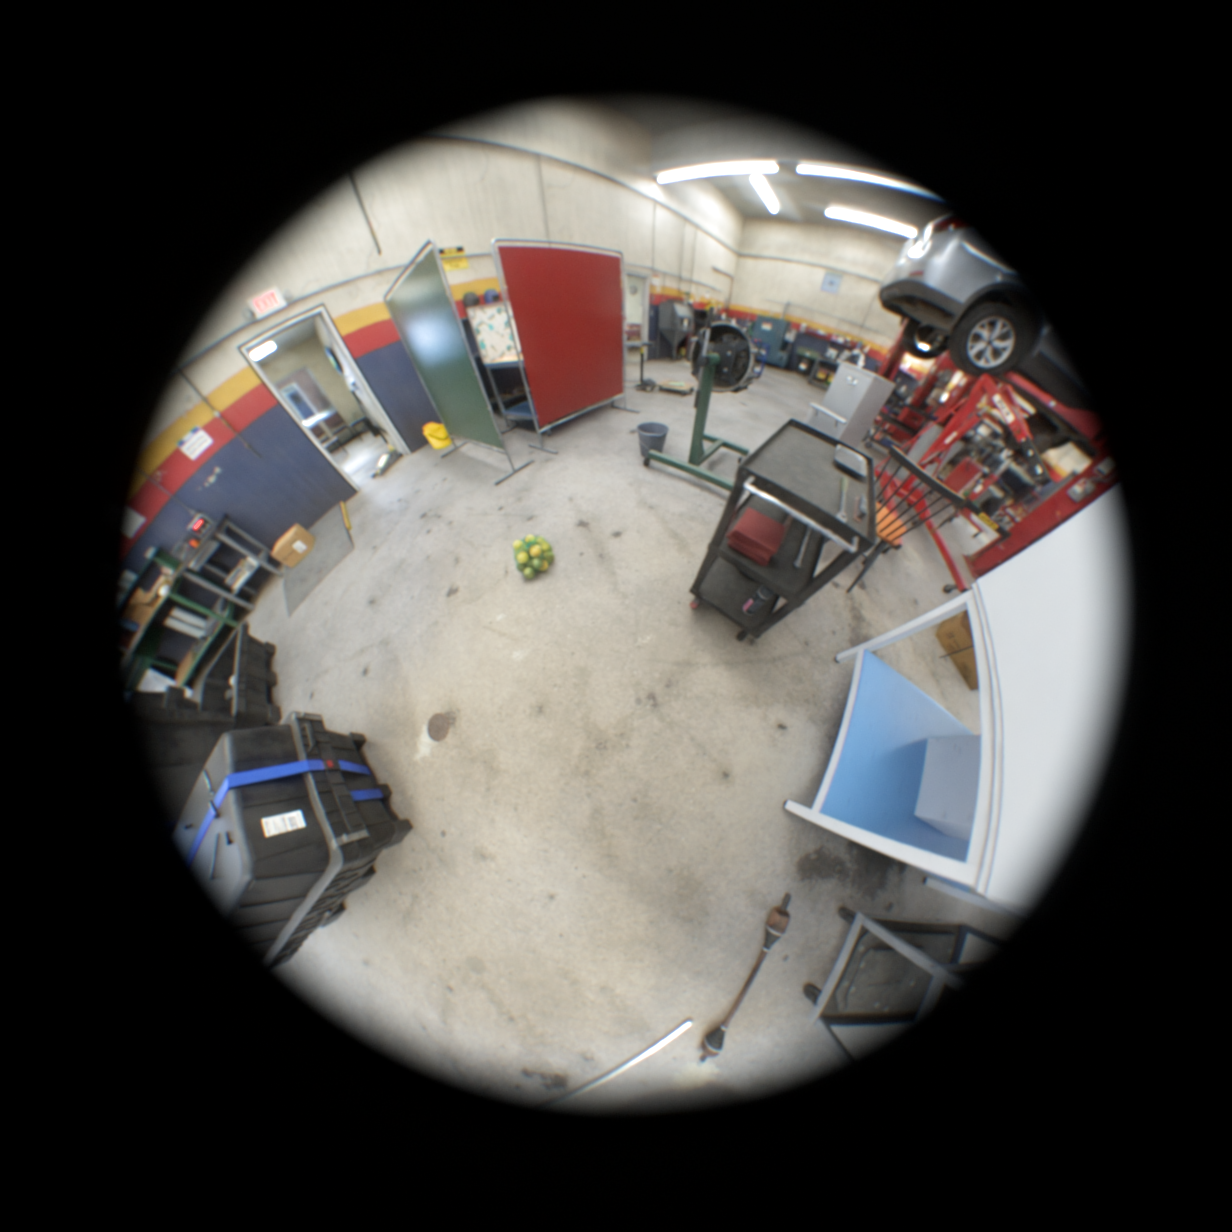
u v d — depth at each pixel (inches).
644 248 100.99
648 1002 14.51
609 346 75.20
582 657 44.71
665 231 95.86
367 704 38.15
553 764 35.31
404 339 48.02
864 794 23.06
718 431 94.94
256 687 29.90
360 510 76.68
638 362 190.09
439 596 52.03
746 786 32.70
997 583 12.85
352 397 129.04
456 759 34.69
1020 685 7.85
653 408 109.29
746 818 30.07
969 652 34.70
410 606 50.73
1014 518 76.19
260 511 48.69
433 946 16.78
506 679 42.46
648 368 171.81
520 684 42.05
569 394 78.33
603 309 61.12
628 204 66.96
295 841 10.51
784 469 24.19
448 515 67.86
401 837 25.30
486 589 52.71
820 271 125.46
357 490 85.45
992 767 7.67
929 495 84.08
